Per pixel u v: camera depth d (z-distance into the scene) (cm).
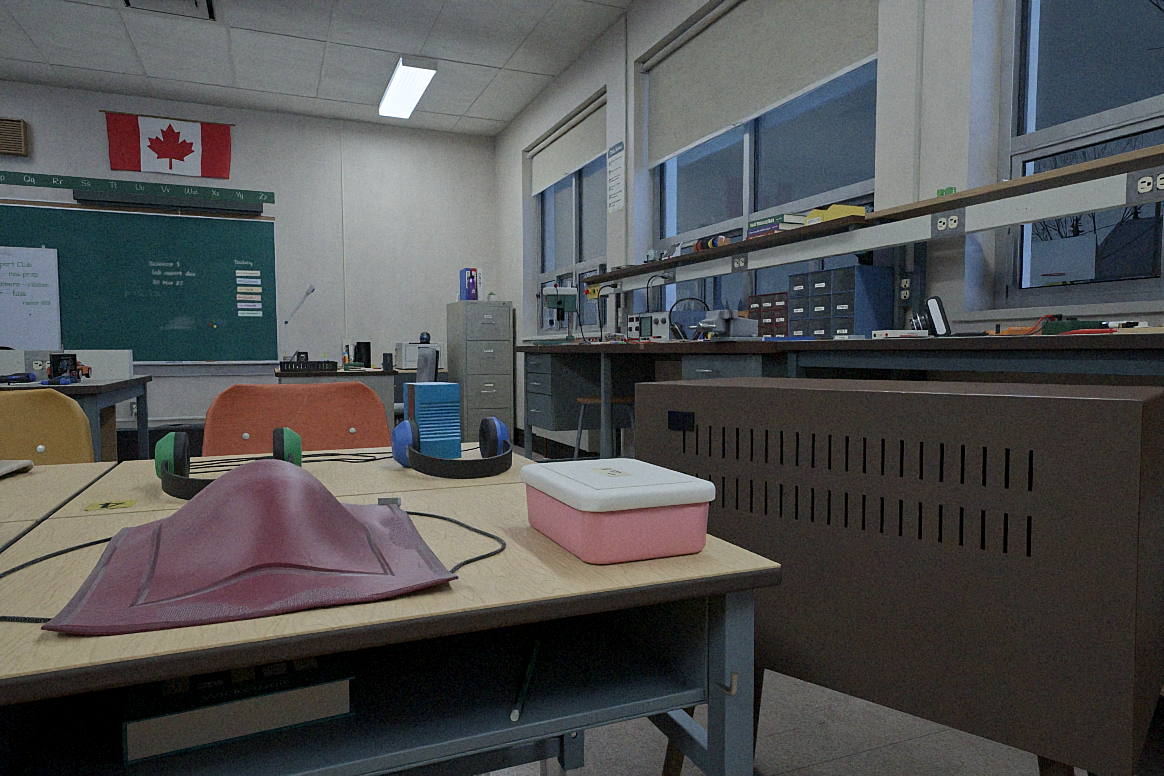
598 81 505.2
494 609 51.4
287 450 99.7
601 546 59.9
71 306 607.2
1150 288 205.7
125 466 114.2
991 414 93.4
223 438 160.3
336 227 682.8
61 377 257.5
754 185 373.4
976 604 95.5
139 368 627.2
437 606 51.0
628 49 462.8
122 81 586.1
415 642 77.1
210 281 644.5
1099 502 86.4
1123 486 84.9
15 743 55.1
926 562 99.3
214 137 640.1
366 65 550.6
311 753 56.1
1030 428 90.7
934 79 253.4
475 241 733.0
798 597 111.7
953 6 246.1
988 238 247.3
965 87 242.4
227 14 468.2
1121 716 86.0
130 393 324.2
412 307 712.5
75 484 99.0
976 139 243.0
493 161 736.2
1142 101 206.7
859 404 104.3
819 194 325.7
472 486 96.7
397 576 56.9
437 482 98.9
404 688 66.6
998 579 93.7
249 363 653.5
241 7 459.7
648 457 129.3
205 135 637.5
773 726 174.7
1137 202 173.4
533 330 671.2
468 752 56.1
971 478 95.2
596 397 385.4
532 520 72.2
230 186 648.1
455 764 92.7
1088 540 87.3
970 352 177.3
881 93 274.9
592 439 507.4
